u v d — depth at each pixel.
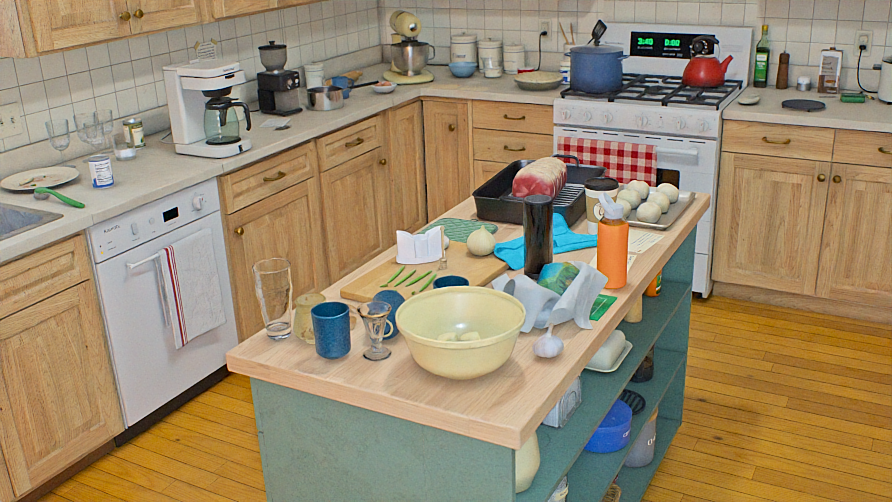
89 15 2.988
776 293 4.017
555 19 4.630
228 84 3.254
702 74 4.045
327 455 1.850
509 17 4.751
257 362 1.811
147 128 3.699
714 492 2.791
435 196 4.656
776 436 3.064
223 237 3.356
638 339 2.462
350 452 1.812
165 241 3.092
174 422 3.296
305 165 3.749
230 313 3.455
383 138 4.283
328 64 4.747
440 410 1.613
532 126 4.240
